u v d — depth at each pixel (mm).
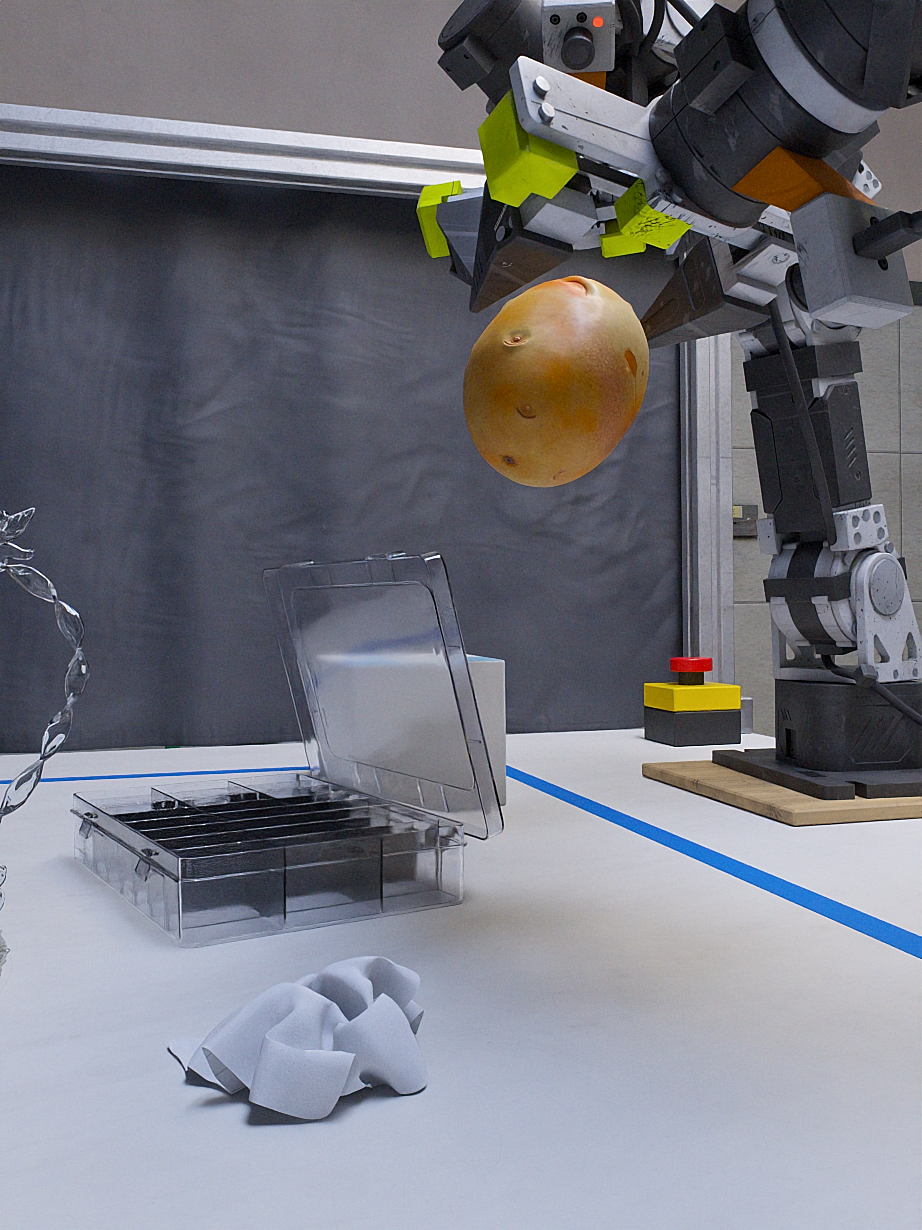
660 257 1232
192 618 1097
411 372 1161
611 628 1204
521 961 422
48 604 1064
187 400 1097
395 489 1155
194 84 1969
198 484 1099
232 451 1115
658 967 413
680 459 1237
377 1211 248
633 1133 284
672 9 647
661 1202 251
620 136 390
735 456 2235
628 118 397
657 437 1232
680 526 1238
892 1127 285
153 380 1096
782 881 538
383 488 1149
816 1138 280
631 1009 371
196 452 1099
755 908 492
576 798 776
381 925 472
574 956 427
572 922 473
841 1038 344
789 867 568
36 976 411
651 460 1229
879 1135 281
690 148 388
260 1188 259
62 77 1912
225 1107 301
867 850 605
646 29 638
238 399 1118
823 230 355
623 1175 263
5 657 1058
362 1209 249
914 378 2343
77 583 1075
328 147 1083
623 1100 303
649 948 436
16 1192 258
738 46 362
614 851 609
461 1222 244
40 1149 279
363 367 1140
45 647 1063
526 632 1183
